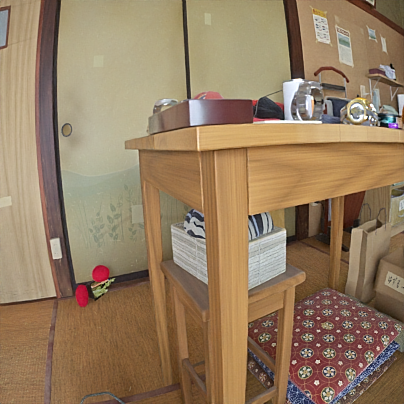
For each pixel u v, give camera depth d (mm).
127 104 1617
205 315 527
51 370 963
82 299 1416
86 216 1612
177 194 501
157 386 933
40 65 1326
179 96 1729
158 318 882
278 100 1965
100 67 1521
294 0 1890
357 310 908
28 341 1120
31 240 1457
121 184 1669
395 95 2574
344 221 2037
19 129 1347
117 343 1173
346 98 2042
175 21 1646
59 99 1456
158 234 841
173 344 1165
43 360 1012
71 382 916
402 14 2543
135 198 1713
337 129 374
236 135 314
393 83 2354
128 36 1553
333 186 430
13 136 1337
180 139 347
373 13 2288
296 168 395
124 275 1746
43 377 912
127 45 1561
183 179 461
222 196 357
